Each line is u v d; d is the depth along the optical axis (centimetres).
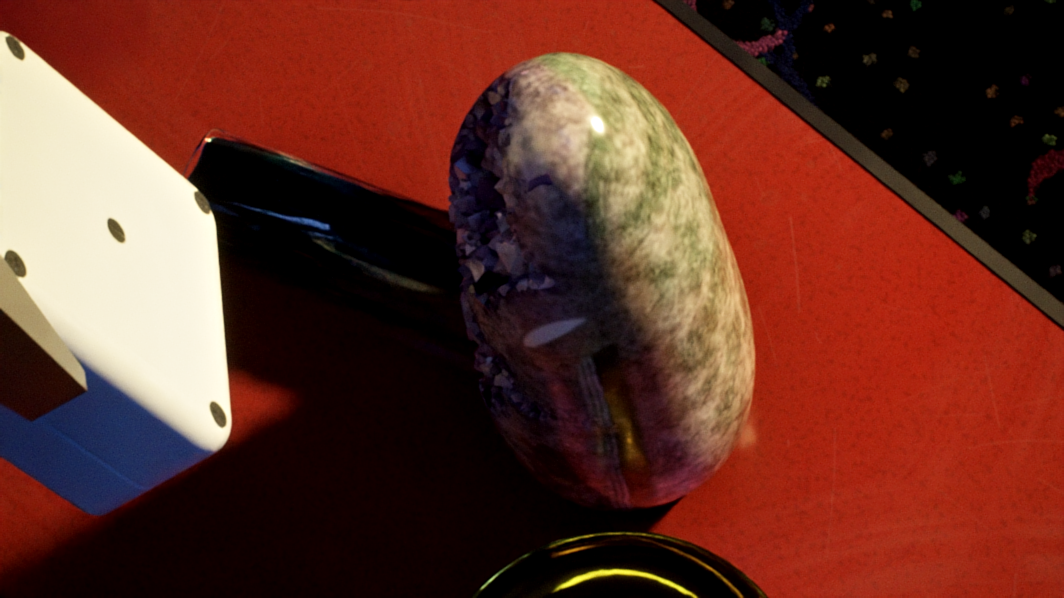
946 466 63.6
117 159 43.7
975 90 151.7
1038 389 64.1
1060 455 63.3
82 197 41.9
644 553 57.5
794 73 153.9
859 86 152.9
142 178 44.2
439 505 65.0
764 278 66.5
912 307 65.6
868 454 64.0
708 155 68.4
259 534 65.3
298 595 64.5
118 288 41.5
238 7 72.5
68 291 40.0
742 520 63.7
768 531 63.5
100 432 41.4
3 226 39.2
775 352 65.6
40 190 40.8
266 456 66.3
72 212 41.4
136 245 42.8
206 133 70.8
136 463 42.2
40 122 41.9
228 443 66.6
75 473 42.2
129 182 43.7
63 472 42.1
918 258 66.2
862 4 155.4
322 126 70.4
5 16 73.5
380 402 66.5
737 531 63.6
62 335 39.6
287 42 71.8
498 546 64.3
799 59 154.3
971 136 150.4
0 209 39.4
